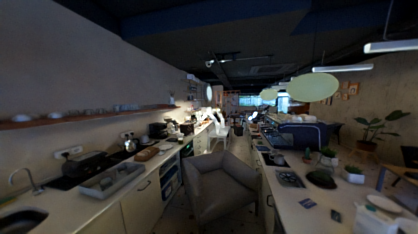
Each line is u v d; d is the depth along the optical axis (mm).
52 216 655
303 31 1480
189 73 3651
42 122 777
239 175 1328
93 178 894
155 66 2162
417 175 1117
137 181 932
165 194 1405
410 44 1116
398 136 2080
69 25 1063
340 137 3261
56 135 992
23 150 840
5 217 695
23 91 838
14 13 802
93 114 1058
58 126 1003
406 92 1985
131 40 1566
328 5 1332
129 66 1648
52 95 969
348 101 3032
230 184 1291
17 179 818
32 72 874
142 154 1262
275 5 1112
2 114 764
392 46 1144
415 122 1881
